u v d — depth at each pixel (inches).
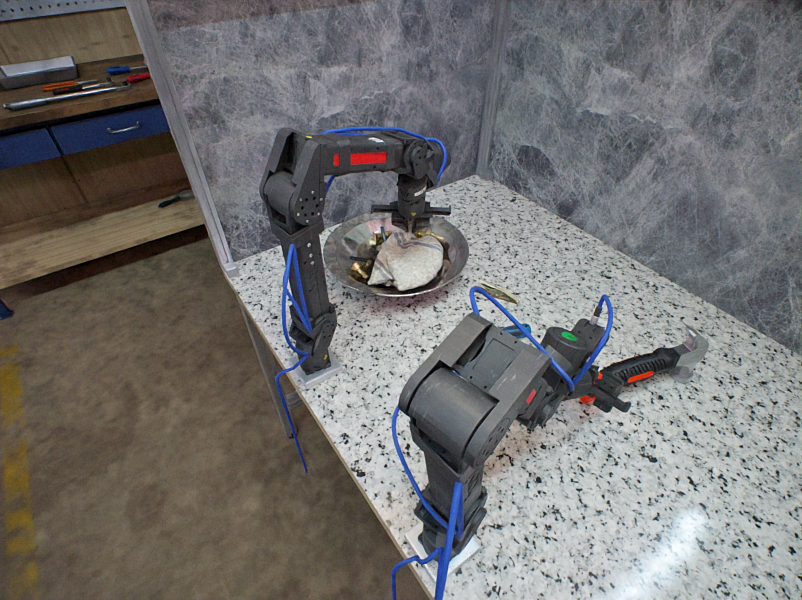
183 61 33.48
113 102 75.19
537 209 53.44
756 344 37.76
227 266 43.96
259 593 52.84
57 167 97.19
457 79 49.08
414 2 41.18
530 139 51.14
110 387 74.60
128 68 83.87
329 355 36.10
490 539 26.61
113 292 91.99
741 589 24.61
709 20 32.81
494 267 45.42
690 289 42.49
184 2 31.46
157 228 95.73
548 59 45.11
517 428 32.03
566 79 44.36
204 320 86.01
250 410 71.30
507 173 56.33
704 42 33.63
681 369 34.21
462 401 14.49
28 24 81.87
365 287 39.06
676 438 31.39
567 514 27.65
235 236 44.52
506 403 14.29
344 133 28.77
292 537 57.41
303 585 53.45
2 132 70.77
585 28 40.71
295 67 38.44
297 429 68.81
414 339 38.30
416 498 28.41
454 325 39.50
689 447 30.89
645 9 36.02
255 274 44.72
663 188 40.74
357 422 32.43
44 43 84.61
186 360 78.80
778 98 31.34
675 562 25.64
